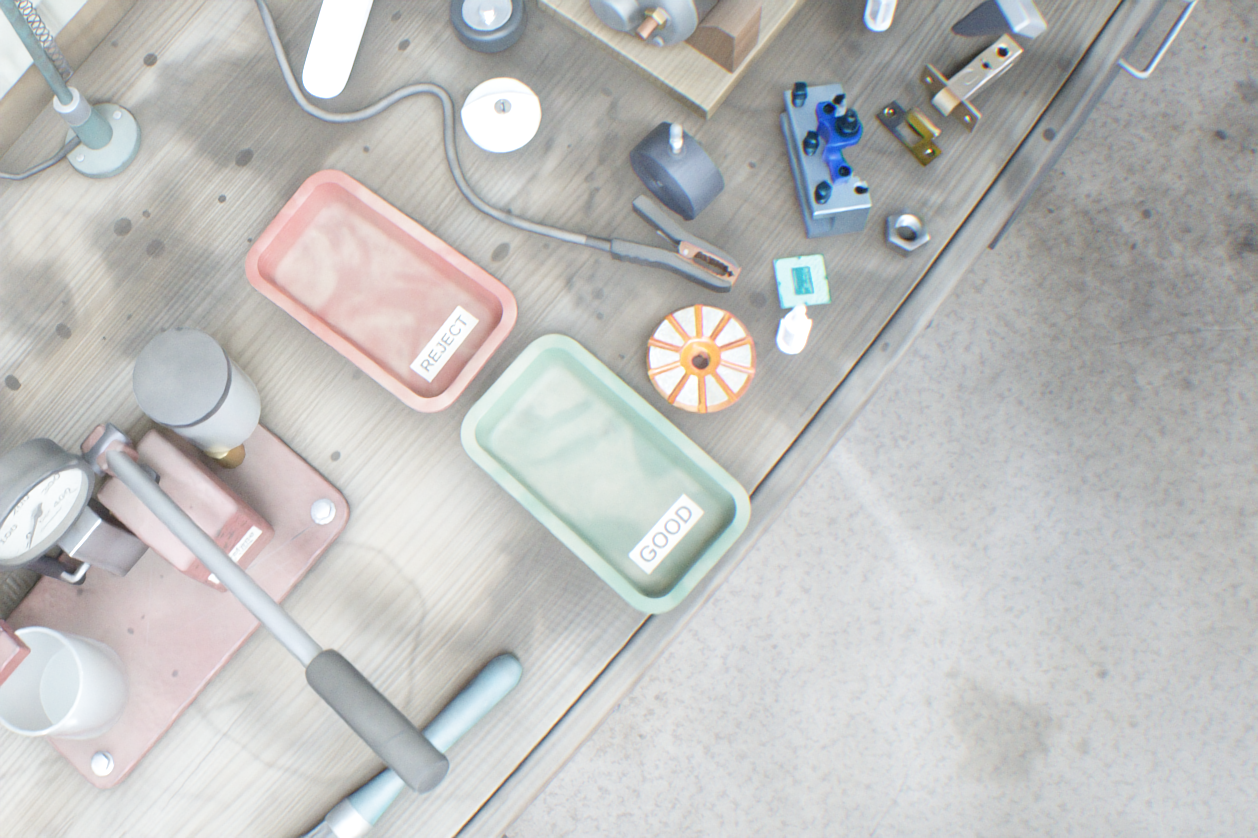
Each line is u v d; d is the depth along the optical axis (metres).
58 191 1.182
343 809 0.978
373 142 1.093
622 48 1.017
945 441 1.725
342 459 1.055
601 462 0.984
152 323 1.129
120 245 1.152
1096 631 1.610
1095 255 1.688
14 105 1.170
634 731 1.803
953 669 1.671
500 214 1.037
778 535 1.784
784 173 0.977
